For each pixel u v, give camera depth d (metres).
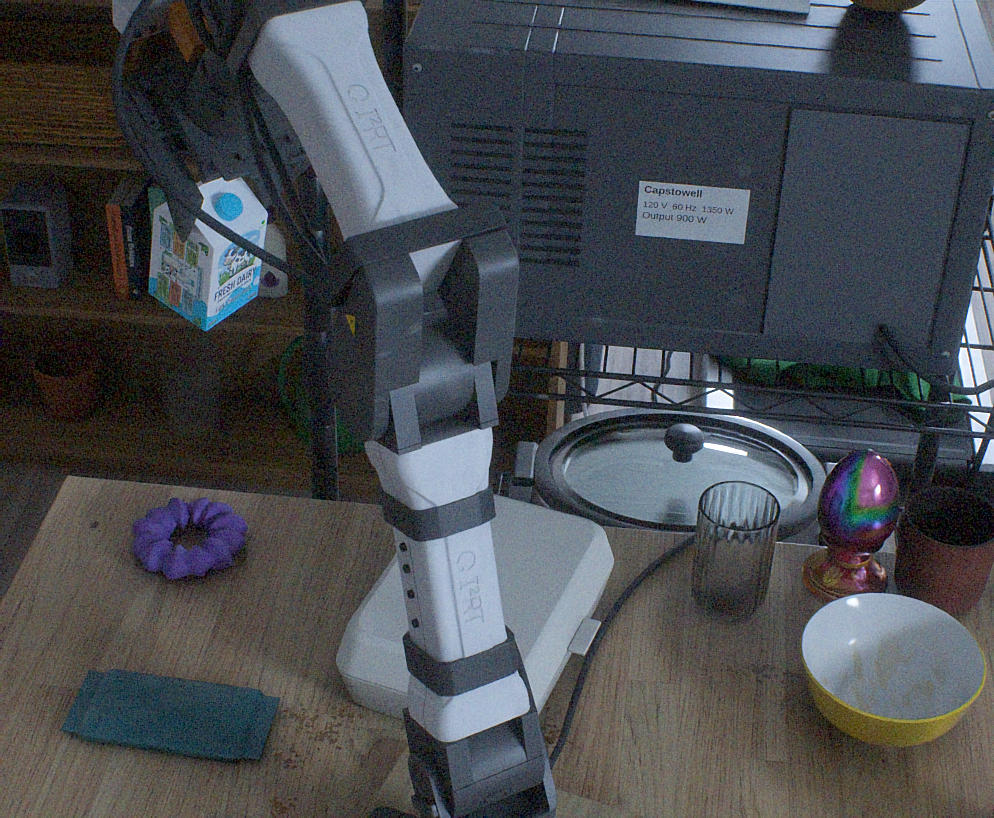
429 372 0.971
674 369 3.345
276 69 0.990
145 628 1.369
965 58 1.344
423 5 1.396
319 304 1.454
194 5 1.027
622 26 1.370
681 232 1.399
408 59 1.338
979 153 1.326
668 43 1.344
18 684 1.312
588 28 1.363
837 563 1.411
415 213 0.942
